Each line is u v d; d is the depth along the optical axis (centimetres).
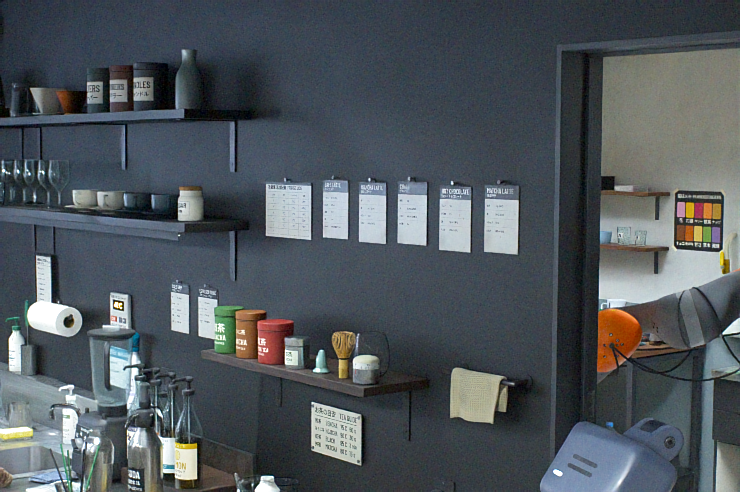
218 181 372.0
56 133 454.5
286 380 349.2
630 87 669.4
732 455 574.9
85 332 442.9
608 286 686.8
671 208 652.0
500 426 285.2
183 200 354.9
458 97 291.5
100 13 425.0
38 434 439.7
